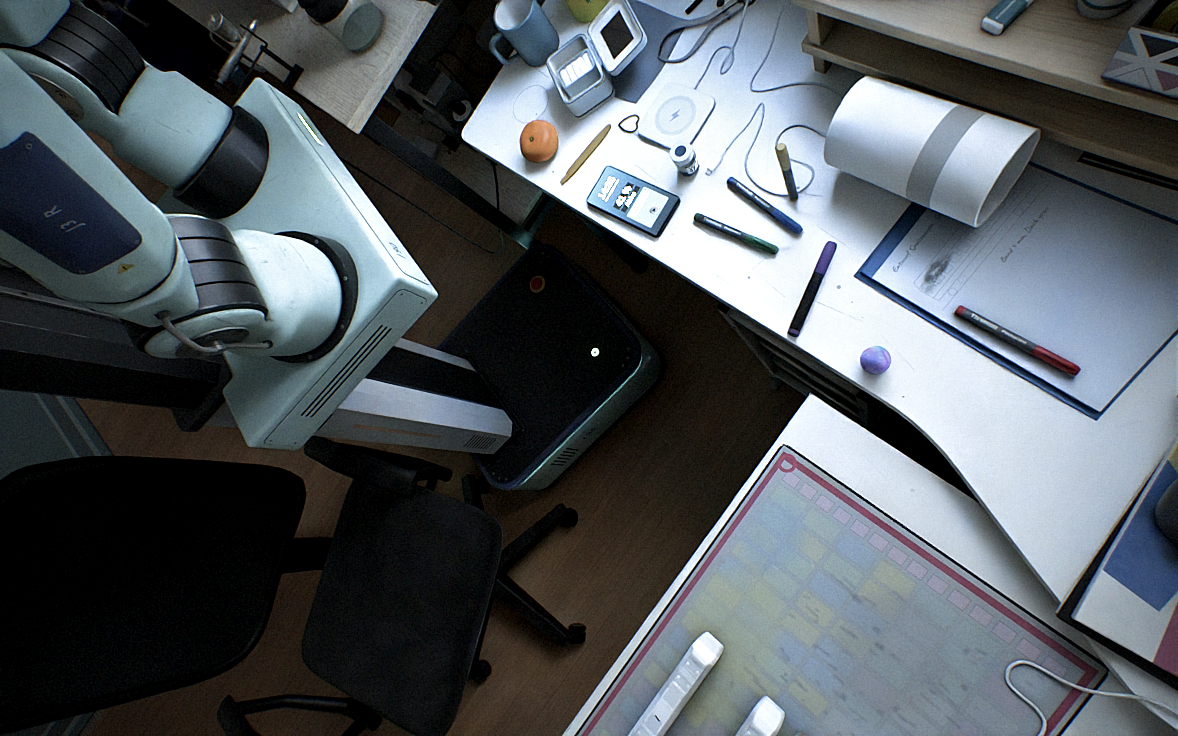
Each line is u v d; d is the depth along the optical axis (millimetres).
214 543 1212
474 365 1607
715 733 770
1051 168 714
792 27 883
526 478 1502
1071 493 647
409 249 2160
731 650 782
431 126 1865
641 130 942
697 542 1552
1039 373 671
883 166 703
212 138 840
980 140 634
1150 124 630
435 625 1249
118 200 412
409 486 1132
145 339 562
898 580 722
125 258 442
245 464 1207
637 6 1002
